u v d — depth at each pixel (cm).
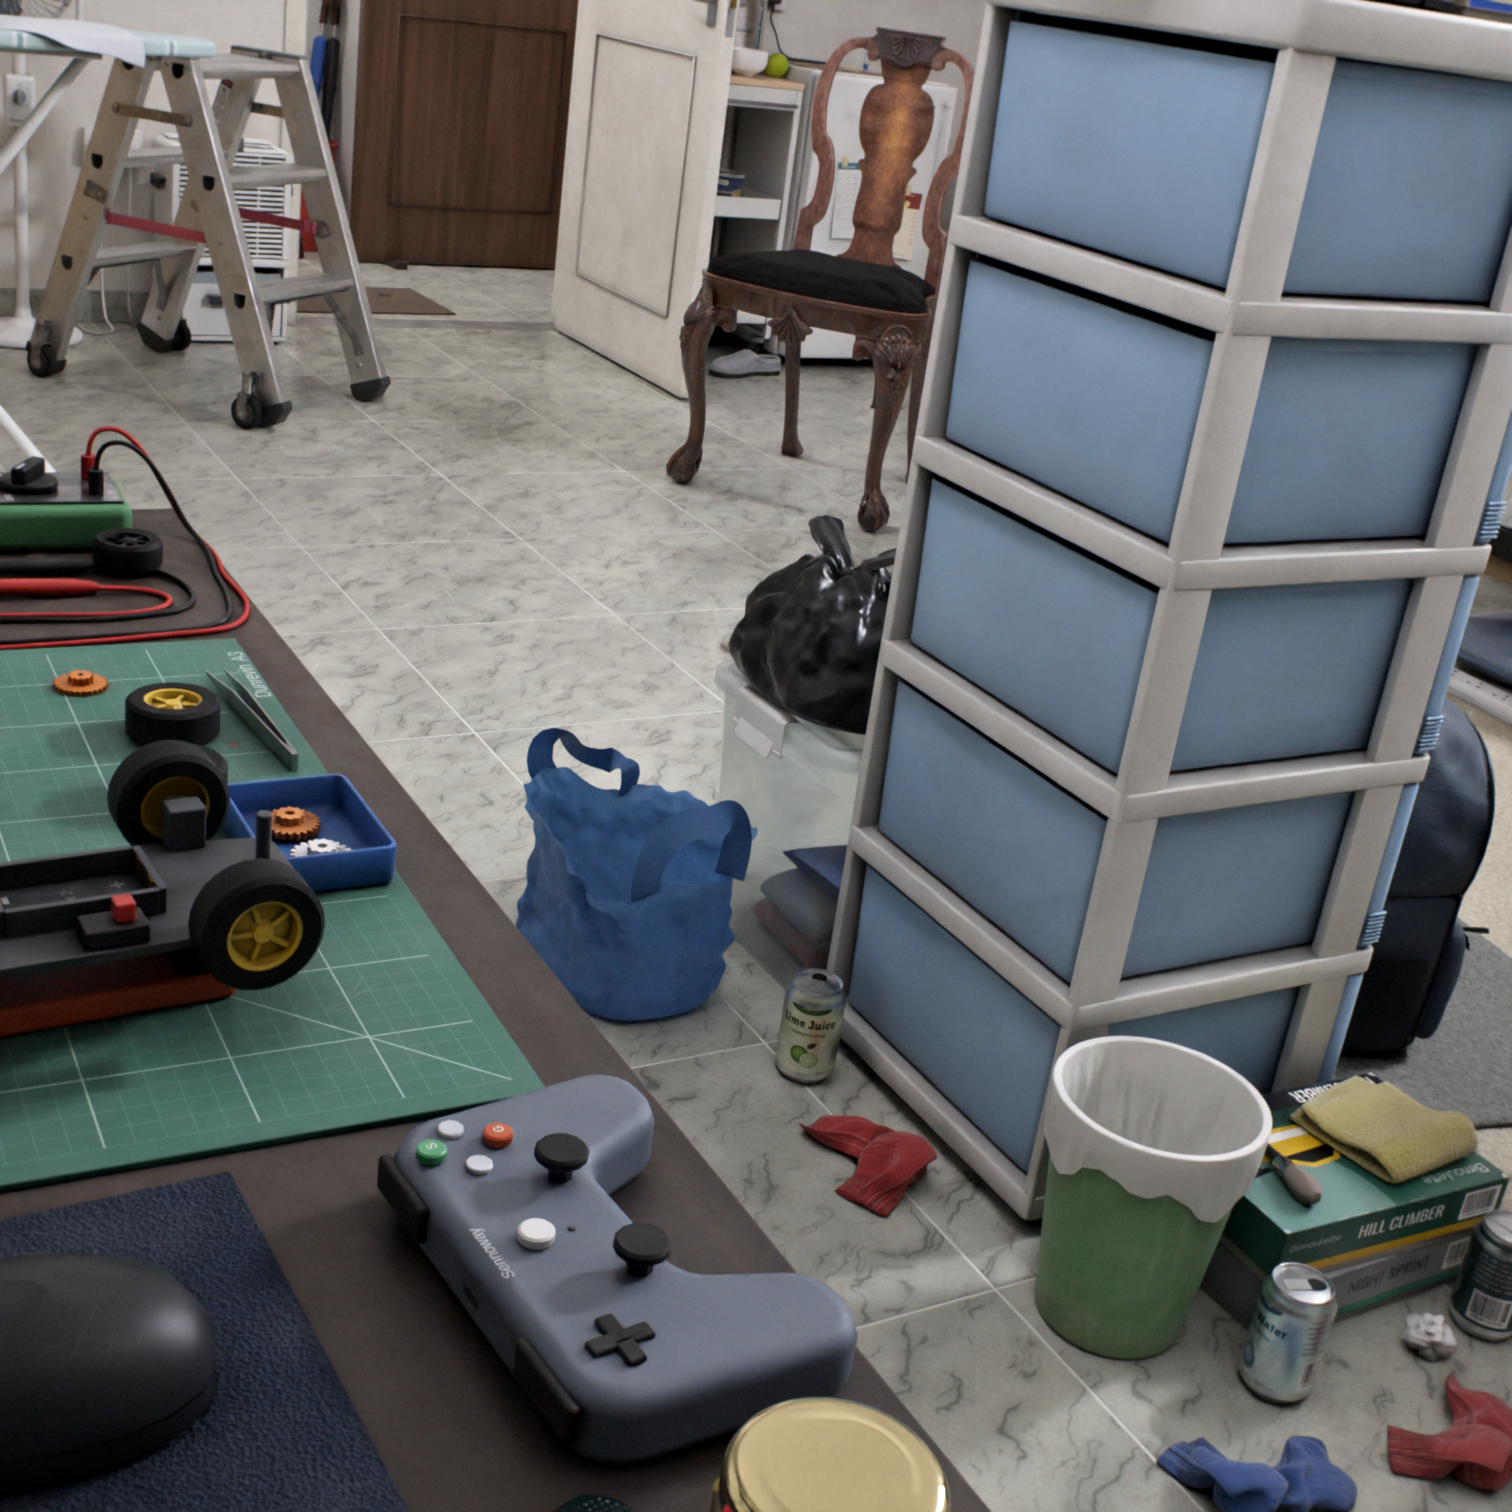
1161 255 156.9
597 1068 68.3
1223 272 150.9
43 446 391.0
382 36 606.0
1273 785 174.1
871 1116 200.8
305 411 443.4
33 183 482.3
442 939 74.8
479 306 588.9
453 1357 53.7
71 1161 59.2
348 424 437.3
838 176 536.5
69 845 78.1
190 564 112.8
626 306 523.9
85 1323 47.6
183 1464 48.4
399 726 280.4
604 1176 60.0
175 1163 60.2
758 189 557.6
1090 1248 165.1
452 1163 57.7
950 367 185.0
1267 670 170.6
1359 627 174.1
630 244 518.4
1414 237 157.6
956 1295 175.2
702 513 405.3
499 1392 52.6
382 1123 63.3
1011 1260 181.0
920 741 193.8
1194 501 154.9
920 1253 180.3
